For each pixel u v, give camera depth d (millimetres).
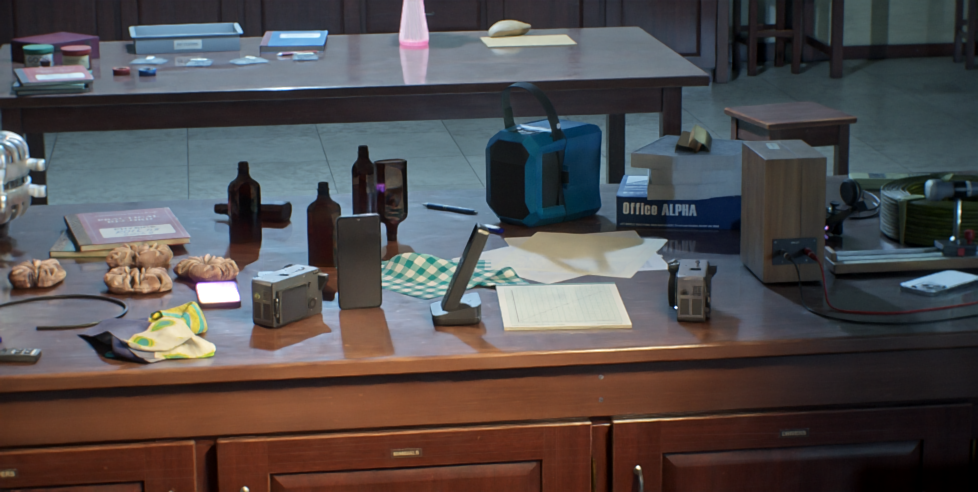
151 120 6688
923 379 3668
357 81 6742
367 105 6762
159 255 4095
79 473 3506
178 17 11141
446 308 3711
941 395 3679
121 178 9375
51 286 3989
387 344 3599
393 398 3559
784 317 3734
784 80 11665
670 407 3623
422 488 3584
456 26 11333
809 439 3652
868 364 3650
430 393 3565
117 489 3523
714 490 3650
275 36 7528
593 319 3711
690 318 3706
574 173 4446
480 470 3594
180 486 3532
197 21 11158
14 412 3484
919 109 10781
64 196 9036
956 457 3693
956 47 12157
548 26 11393
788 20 12271
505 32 7578
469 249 3691
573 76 6791
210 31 7586
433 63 7072
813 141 7086
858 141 10002
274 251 4231
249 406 3531
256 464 3540
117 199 8969
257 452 3535
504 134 4395
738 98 11141
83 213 4572
